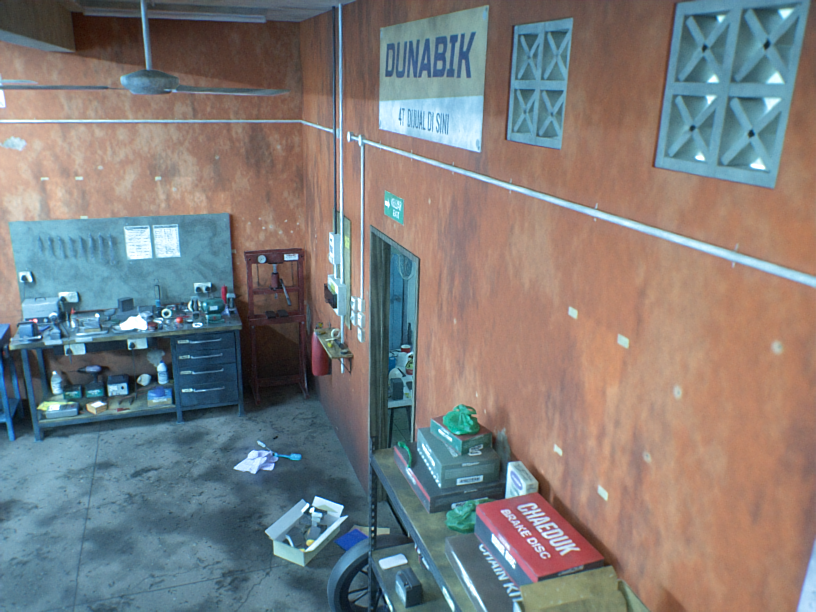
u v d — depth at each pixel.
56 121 5.582
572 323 2.228
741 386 1.574
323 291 5.932
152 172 5.951
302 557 4.295
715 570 1.701
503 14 2.495
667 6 1.699
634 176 1.873
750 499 1.575
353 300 4.817
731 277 1.576
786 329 1.444
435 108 3.178
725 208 1.576
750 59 1.498
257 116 6.083
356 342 4.973
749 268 1.524
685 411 1.757
